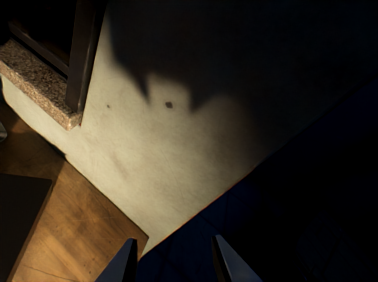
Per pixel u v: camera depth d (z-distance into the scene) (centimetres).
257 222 128.5
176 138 18.3
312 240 85.7
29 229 20.9
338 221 101.9
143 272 85.1
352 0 9.3
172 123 17.9
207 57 13.9
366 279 80.6
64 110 23.7
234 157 15.9
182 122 17.2
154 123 19.0
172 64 15.5
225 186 17.6
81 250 23.9
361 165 116.3
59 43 35.7
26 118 34.1
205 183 18.6
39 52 29.4
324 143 121.7
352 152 116.1
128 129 21.3
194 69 14.7
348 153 117.3
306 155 129.8
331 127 116.6
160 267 88.9
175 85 16.1
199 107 15.8
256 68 12.6
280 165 141.5
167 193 22.2
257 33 11.8
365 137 110.2
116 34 17.2
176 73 15.7
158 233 26.5
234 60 13.1
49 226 24.5
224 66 13.5
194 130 16.9
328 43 10.3
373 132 107.6
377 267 87.7
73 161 31.2
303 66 11.3
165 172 21.0
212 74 14.2
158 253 92.9
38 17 41.0
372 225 125.9
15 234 20.1
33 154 30.7
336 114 112.9
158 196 23.3
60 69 28.4
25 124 34.3
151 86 17.4
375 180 115.7
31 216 21.8
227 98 14.3
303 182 137.8
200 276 92.2
